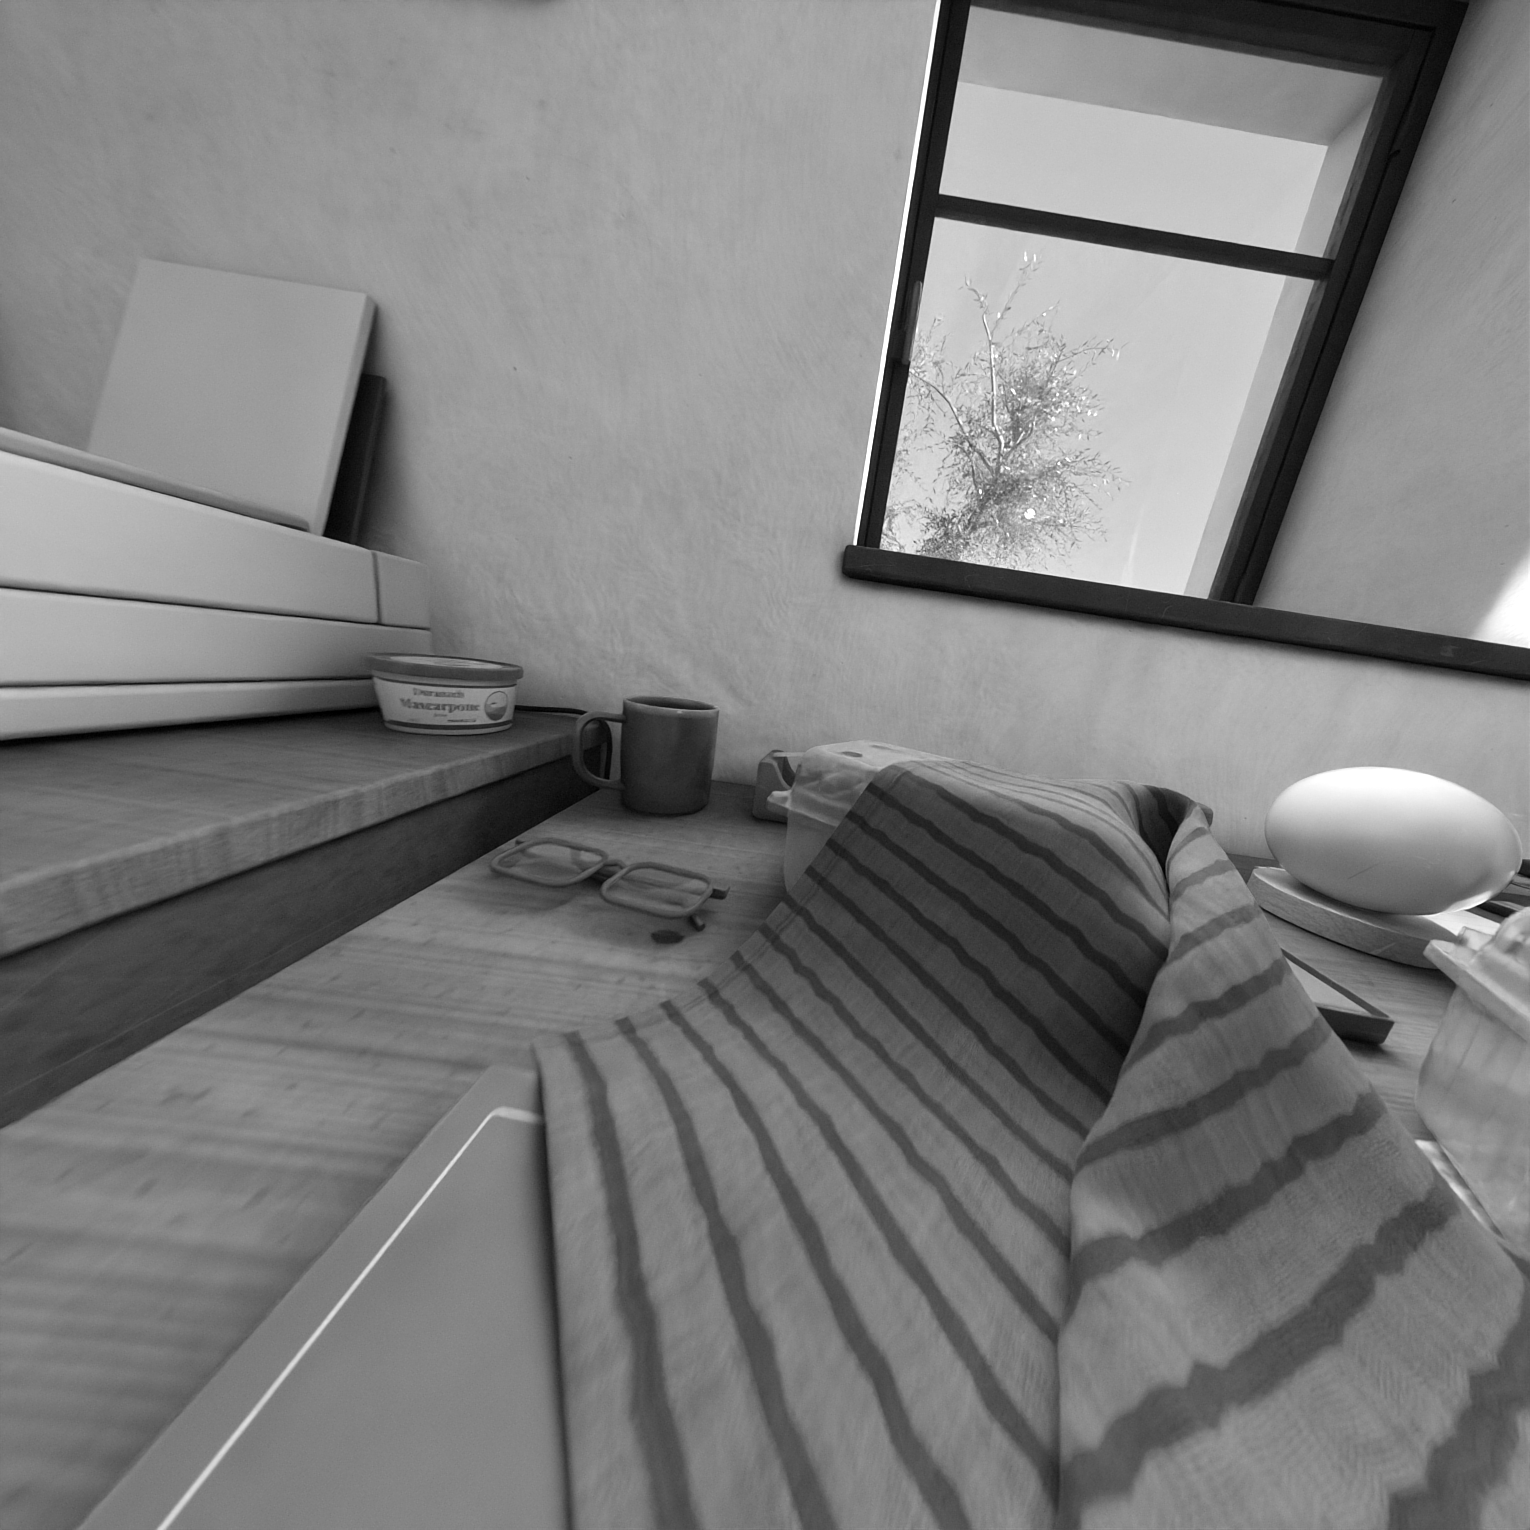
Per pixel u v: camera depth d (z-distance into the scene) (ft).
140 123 1.155
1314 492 2.266
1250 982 0.384
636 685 1.475
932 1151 0.339
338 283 1.228
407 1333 0.220
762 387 1.268
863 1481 0.196
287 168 1.173
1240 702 1.456
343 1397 0.200
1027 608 1.410
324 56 1.121
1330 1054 0.372
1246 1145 0.320
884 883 0.575
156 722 0.741
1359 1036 0.636
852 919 0.568
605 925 0.655
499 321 1.243
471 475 1.335
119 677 0.693
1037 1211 0.309
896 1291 0.258
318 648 0.964
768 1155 0.318
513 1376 0.212
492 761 0.937
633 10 1.089
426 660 1.038
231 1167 0.322
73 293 1.244
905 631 1.417
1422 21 1.941
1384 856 0.884
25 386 1.302
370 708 1.159
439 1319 0.226
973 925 0.509
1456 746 1.483
